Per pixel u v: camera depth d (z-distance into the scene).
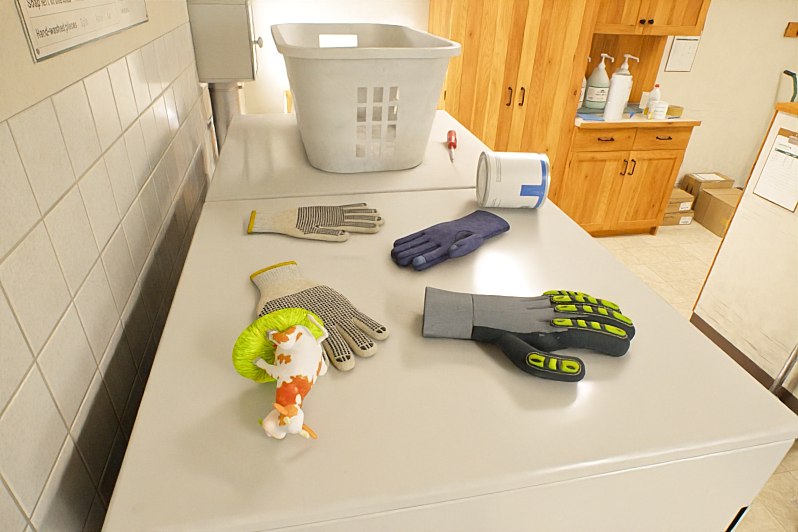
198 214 1.405
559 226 0.903
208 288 0.698
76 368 0.590
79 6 0.666
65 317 0.573
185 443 0.469
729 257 2.459
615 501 0.506
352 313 0.639
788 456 2.003
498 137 3.107
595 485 0.482
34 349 0.501
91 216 0.668
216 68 1.547
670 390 0.546
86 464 0.596
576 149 3.210
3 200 0.467
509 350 0.562
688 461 0.494
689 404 0.528
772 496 1.842
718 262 2.529
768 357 2.283
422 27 3.130
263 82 3.122
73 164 0.624
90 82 0.695
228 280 0.718
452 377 0.557
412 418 0.504
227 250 0.794
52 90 0.579
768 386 2.288
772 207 2.208
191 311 0.651
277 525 0.416
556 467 0.458
